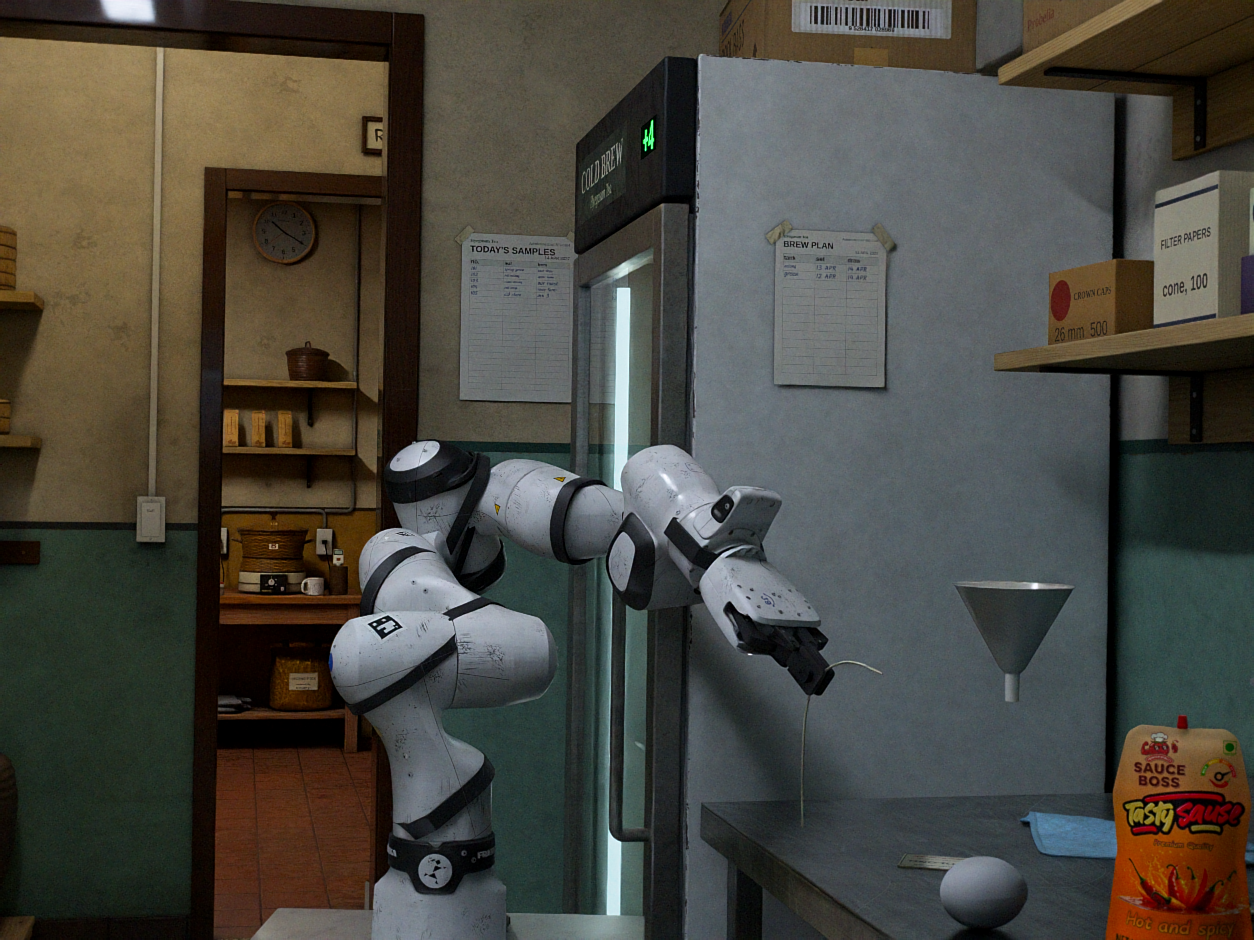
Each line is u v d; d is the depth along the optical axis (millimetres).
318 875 5643
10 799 4316
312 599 8108
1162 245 1990
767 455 2281
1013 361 2172
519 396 3169
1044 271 2363
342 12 3098
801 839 1958
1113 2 1965
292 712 8241
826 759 2296
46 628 4643
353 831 6350
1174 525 2255
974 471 2341
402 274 3118
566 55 3194
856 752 2304
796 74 2291
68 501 4657
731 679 2269
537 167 3182
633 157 2426
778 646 1770
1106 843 1943
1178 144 2233
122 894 4680
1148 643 2314
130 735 4686
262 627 8601
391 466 2228
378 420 3210
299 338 8645
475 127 3159
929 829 2027
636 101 2414
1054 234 2366
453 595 2038
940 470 2331
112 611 4678
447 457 2212
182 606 4716
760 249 2280
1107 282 2074
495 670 1953
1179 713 2235
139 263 4698
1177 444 2236
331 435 8675
